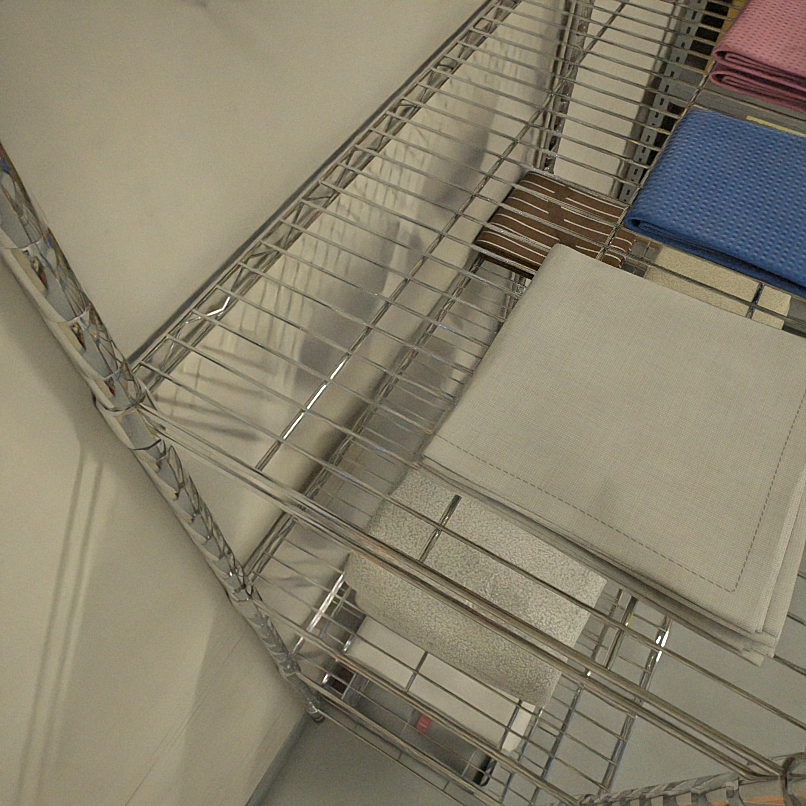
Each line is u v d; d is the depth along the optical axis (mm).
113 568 537
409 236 782
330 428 835
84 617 531
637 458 381
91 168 347
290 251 560
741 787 342
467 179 872
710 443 387
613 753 702
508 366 411
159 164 387
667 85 1783
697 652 1666
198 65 380
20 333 354
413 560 363
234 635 863
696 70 609
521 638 369
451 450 380
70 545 474
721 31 644
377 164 629
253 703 1092
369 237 685
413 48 591
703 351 422
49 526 444
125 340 429
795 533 360
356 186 612
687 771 1528
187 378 509
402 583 643
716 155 527
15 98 295
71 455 432
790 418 397
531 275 1006
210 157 423
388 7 526
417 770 1519
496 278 1271
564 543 360
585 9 904
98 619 551
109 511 497
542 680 603
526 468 377
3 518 404
